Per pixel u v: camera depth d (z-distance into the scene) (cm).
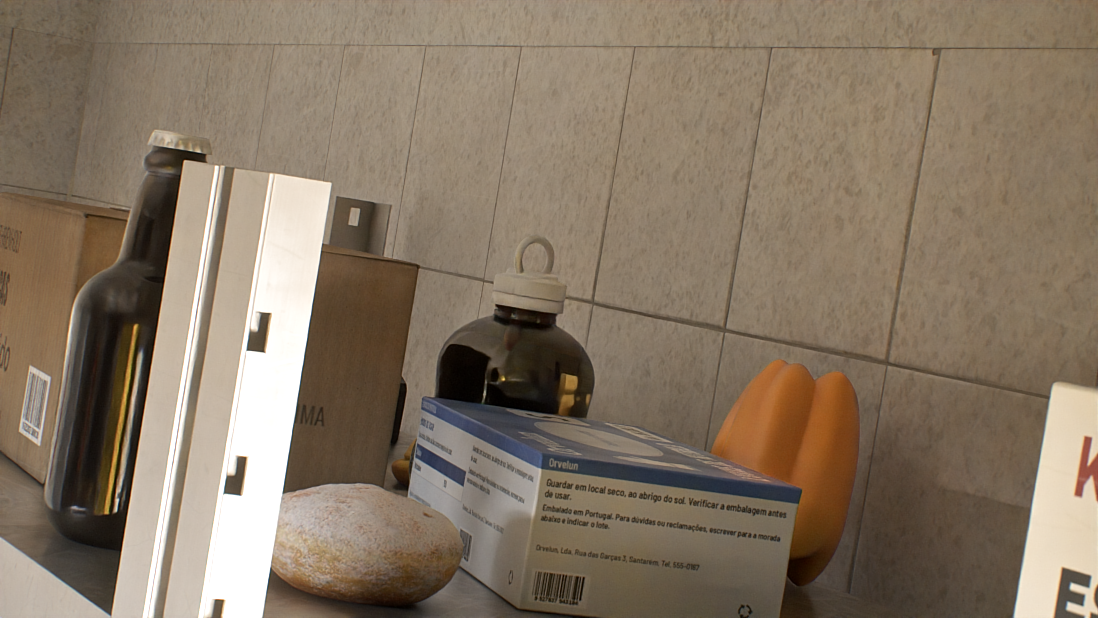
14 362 135.1
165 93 263.2
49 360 126.9
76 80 289.1
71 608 96.0
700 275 159.3
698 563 110.9
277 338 85.5
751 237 154.4
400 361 130.9
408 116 204.8
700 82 162.6
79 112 289.7
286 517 103.1
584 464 109.2
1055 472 54.6
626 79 171.8
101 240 124.3
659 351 162.8
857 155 145.1
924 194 138.7
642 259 166.4
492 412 127.7
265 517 85.9
